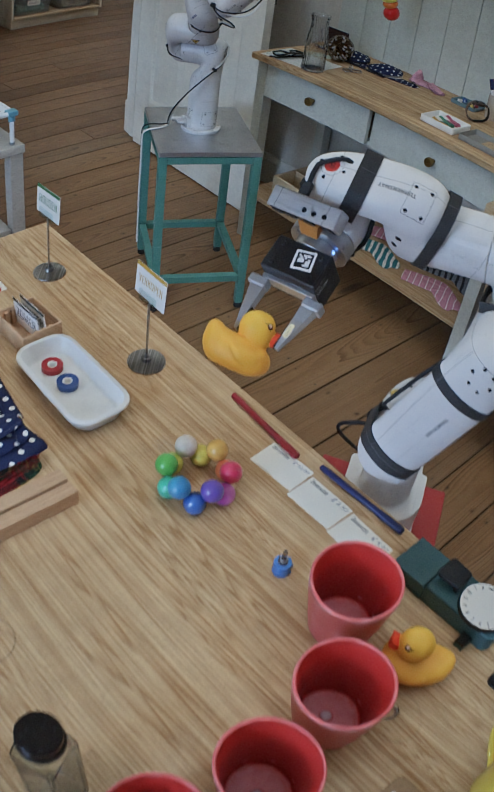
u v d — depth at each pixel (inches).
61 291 50.52
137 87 131.41
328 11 105.26
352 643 29.20
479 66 89.95
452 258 32.40
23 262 52.68
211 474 40.00
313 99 93.96
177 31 78.83
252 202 91.74
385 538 38.03
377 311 105.79
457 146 79.70
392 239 33.30
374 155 32.15
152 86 128.33
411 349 100.18
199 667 31.53
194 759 28.21
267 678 31.48
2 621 31.85
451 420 32.54
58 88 159.44
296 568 36.10
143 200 103.76
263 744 27.21
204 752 28.50
